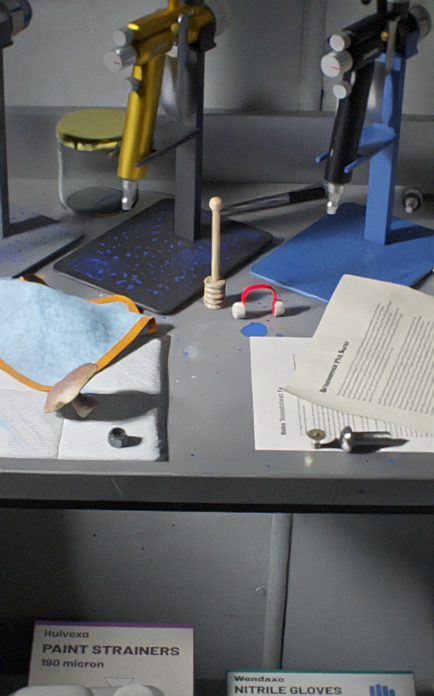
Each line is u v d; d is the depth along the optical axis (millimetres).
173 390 1252
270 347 1311
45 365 1271
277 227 1500
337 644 2012
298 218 1518
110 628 1817
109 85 1556
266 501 1172
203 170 1575
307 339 1324
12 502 1219
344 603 1970
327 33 1524
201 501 1171
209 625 1990
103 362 1276
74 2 1502
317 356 1300
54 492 1165
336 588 1954
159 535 1900
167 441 1191
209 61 1541
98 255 1428
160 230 1474
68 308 1289
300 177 1581
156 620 1984
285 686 1822
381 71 1330
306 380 1268
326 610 1976
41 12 1508
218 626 1991
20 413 1216
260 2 1505
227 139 1555
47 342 1280
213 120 1543
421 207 1548
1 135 1393
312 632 1999
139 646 1792
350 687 1823
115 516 1882
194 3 1315
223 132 1551
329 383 1265
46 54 1535
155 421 1212
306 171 1577
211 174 1578
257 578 1943
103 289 1375
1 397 1235
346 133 1319
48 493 1166
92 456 1170
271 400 1243
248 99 1566
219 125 1546
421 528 1898
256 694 1810
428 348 1316
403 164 1573
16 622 1985
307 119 1543
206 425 1211
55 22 1515
